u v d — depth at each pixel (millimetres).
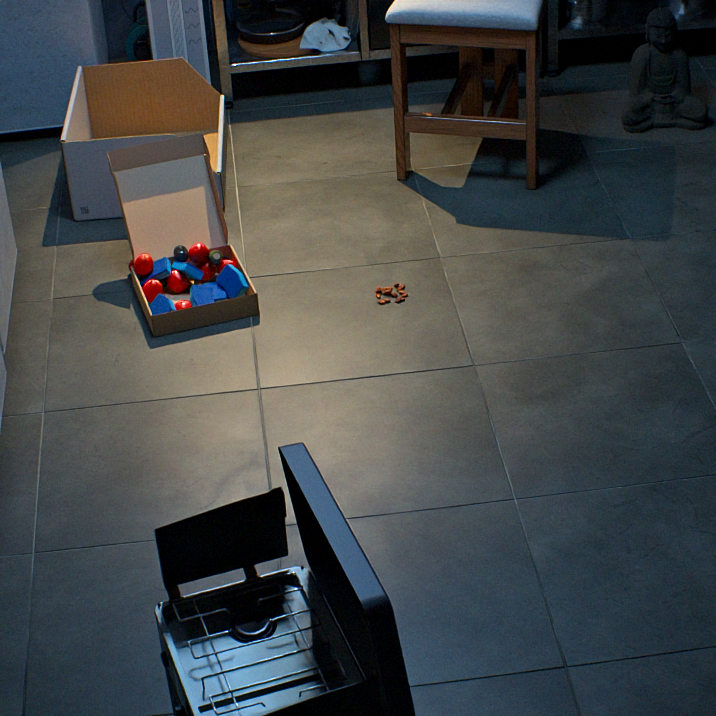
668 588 3778
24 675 3646
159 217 5030
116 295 4985
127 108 5821
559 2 6084
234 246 5193
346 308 4855
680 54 5689
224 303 4793
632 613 3716
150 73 5750
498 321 4756
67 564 3958
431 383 4515
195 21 5797
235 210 5389
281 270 5055
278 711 2657
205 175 5087
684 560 3855
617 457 4198
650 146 5625
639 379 4479
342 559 2742
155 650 3696
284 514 3148
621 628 3677
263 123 5922
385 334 4729
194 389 4549
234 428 4388
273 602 3155
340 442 4314
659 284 4879
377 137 5779
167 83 5777
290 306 4881
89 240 5277
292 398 4490
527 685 3547
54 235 5318
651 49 5691
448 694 3538
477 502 4079
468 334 4707
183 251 4969
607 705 3483
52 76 5767
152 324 4755
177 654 3019
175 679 3050
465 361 4594
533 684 3548
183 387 4560
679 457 4183
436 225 5238
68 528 4073
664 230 5142
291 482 3085
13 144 5900
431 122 5354
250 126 5907
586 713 3467
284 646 3052
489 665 3605
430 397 4461
